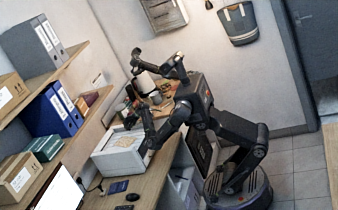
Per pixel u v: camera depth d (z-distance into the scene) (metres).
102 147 2.697
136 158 2.491
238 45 3.086
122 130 2.827
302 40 3.130
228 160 2.932
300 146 3.246
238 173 2.587
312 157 3.070
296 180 2.929
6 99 1.876
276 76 3.144
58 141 2.146
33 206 1.996
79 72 2.911
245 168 2.540
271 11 2.863
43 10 2.686
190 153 2.915
